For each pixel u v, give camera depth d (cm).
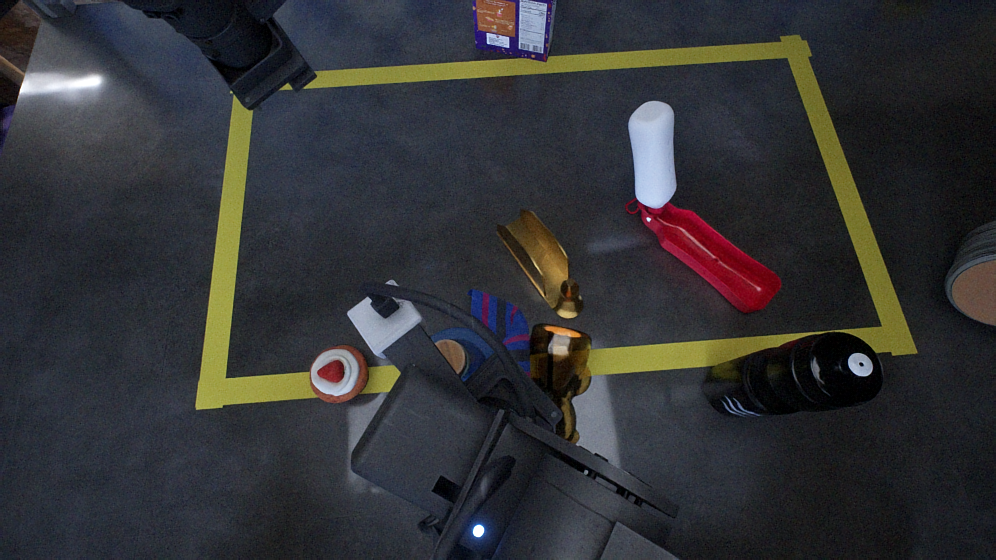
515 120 76.6
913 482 58.8
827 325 65.3
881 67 79.2
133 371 64.3
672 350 64.4
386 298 26.9
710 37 81.7
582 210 71.3
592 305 66.5
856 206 71.0
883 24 82.2
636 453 60.2
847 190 71.9
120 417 62.4
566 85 78.7
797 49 80.6
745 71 79.3
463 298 67.1
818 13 83.1
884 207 70.9
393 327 28.2
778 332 65.0
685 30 82.2
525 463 21.7
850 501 58.2
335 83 79.4
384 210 71.7
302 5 85.0
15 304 67.5
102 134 76.6
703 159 73.9
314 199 72.4
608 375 63.4
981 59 79.5
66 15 84.5
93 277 68.7
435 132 76.1
